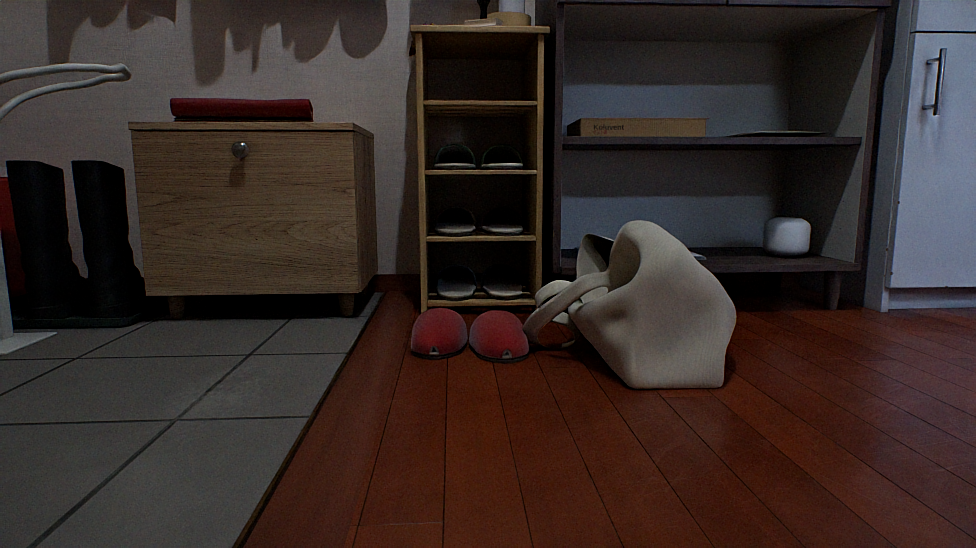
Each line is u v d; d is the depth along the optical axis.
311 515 0.572
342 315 1.412
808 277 1.723
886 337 1.212
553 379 0.966
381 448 0.722
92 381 0.963
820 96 1.541
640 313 0.914
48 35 1.549
